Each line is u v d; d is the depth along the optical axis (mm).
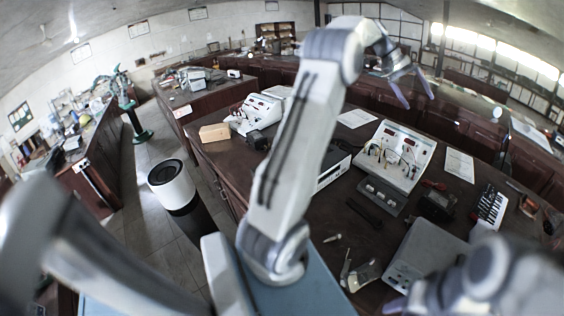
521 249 63
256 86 2625
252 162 1064
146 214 1892
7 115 2066
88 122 2417
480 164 832
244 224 305
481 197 621
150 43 5342
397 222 672
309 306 302
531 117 3081
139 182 2357
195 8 5741
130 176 2485
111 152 2410
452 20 4752
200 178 2335
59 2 973
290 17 8646
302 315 289
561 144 694
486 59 4719
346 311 284
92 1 1635
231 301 256
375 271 503
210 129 1239
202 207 1149
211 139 1267
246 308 252
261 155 1107
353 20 282
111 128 2887
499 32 3263
